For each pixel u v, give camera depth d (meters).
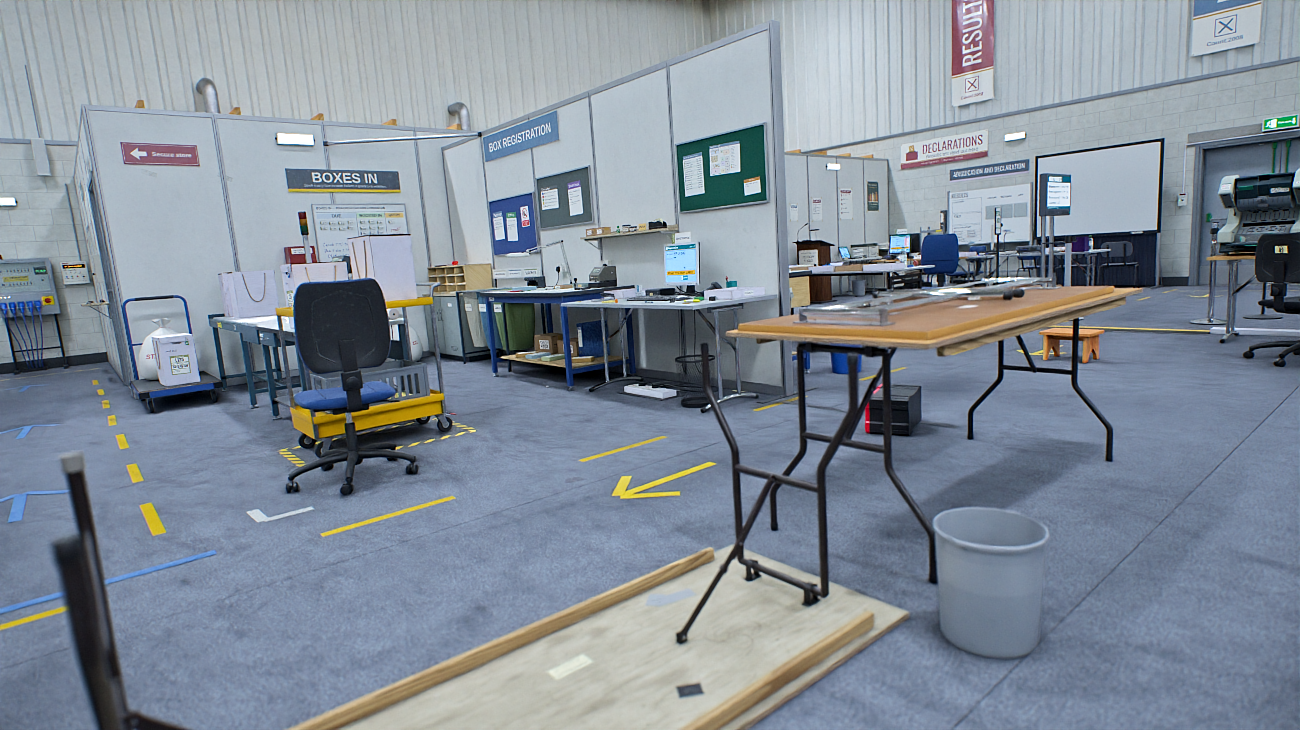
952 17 13.272
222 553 2.729
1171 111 10.964
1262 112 10.160
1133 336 6.513
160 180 6.686
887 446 2.171
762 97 4.676
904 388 3.950
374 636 2.029
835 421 4.129
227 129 7.009
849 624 1.819
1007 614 1.696
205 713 1.717
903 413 3.705
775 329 2.317
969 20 13.043
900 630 1.880
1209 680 1.593
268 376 5.216
